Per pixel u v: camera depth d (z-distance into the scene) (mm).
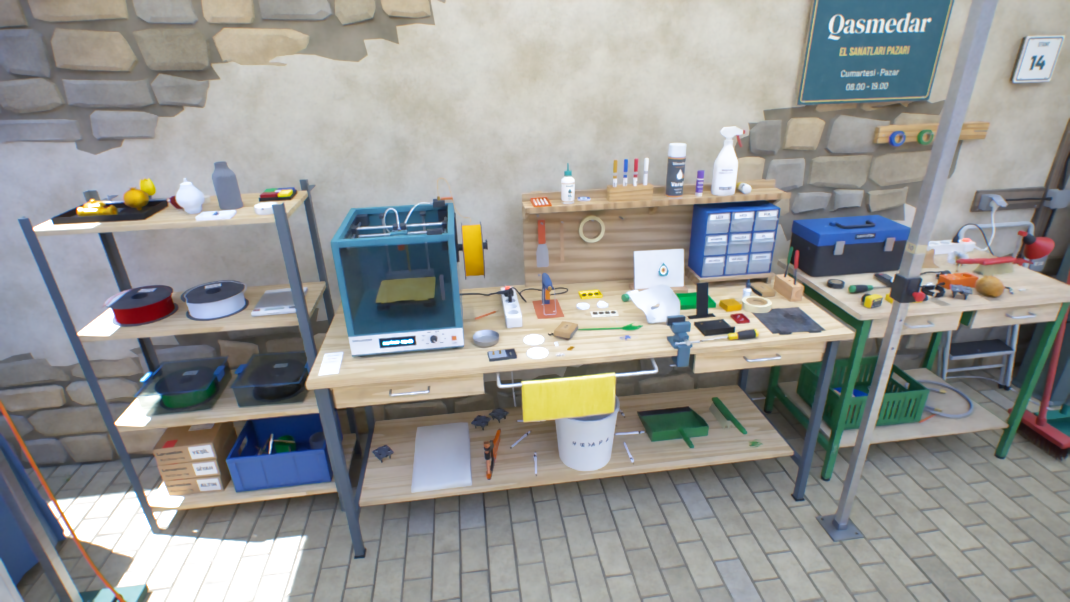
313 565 2057
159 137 2065
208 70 2008
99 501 2369
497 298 2253
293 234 2285
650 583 1961
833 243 2276
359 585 1979
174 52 1956
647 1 2102
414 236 1694
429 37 2054
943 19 2269
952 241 2565
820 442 2404
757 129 2375
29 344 2312
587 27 2108
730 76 2269
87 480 2486
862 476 2421
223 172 1811
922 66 2338
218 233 2236
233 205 1853
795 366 2935
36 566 2077
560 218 2246
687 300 2194
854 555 2050
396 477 2189
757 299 2153
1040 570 1979
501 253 2438
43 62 1917
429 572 2019
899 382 2745
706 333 1929
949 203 2662
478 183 2296
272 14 1955
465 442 2350
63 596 1749
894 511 2242
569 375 2775
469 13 2039
